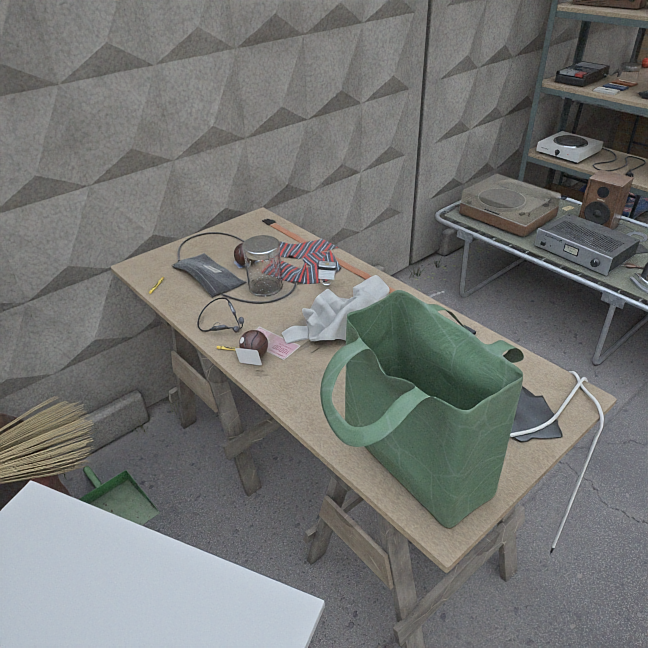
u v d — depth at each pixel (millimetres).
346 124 2348
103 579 1052
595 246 2500
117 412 2183
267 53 1961
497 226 2667
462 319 1573
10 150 1550
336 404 1326
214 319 1603
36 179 1621
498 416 941
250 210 2221
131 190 1850
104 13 1552
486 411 902
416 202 2939
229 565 1067
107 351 2078
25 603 1020
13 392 1900
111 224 1858
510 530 1650
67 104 1613
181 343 1910
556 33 3061
